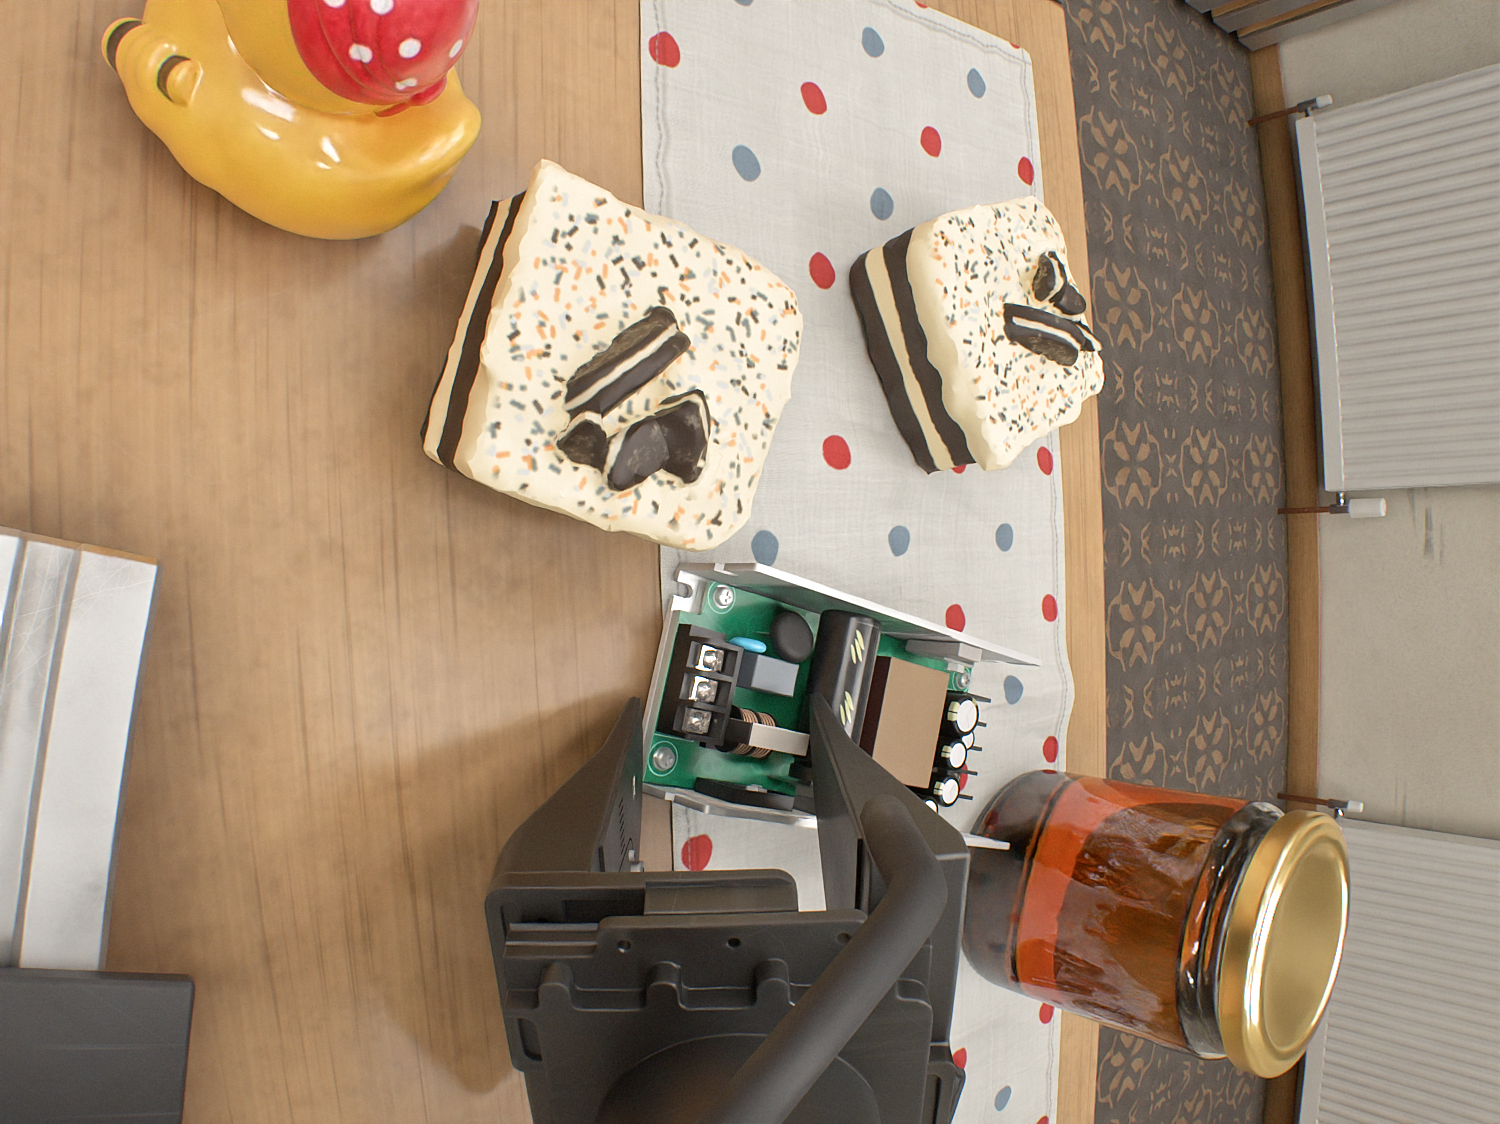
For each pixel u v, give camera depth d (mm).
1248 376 2121
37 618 155
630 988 177
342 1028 218
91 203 187
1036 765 381
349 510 223
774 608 291
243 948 205
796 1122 156
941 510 345
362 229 200
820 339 312
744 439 241
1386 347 1951
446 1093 233
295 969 212
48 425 183
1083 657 403
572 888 183
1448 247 1827
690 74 282
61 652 152
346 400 222
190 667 200
